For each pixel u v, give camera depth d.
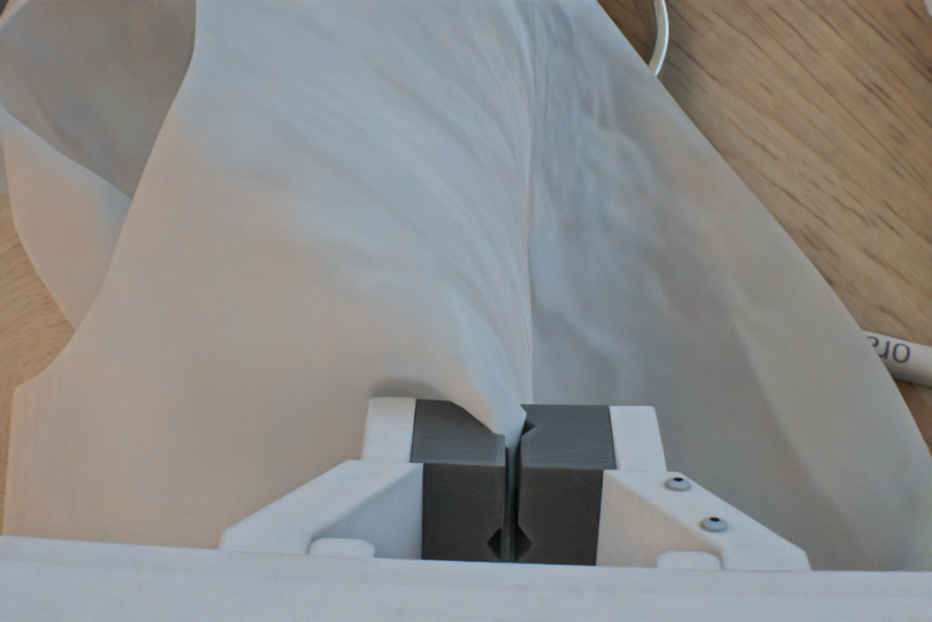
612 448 0.159
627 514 0.151
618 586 0.119
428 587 0.117
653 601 0.116
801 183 0.362
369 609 0.114
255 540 0.137
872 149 0.365
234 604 0.114
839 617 0.115
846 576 0.121
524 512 0.157
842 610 0.116
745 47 0.377
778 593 0.118
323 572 0.119
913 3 0.381
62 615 0.111
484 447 0.158
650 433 0.162
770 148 0.366
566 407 0.167
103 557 0.120
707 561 0.136
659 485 0.151
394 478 0.151
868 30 0.378
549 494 0.156
